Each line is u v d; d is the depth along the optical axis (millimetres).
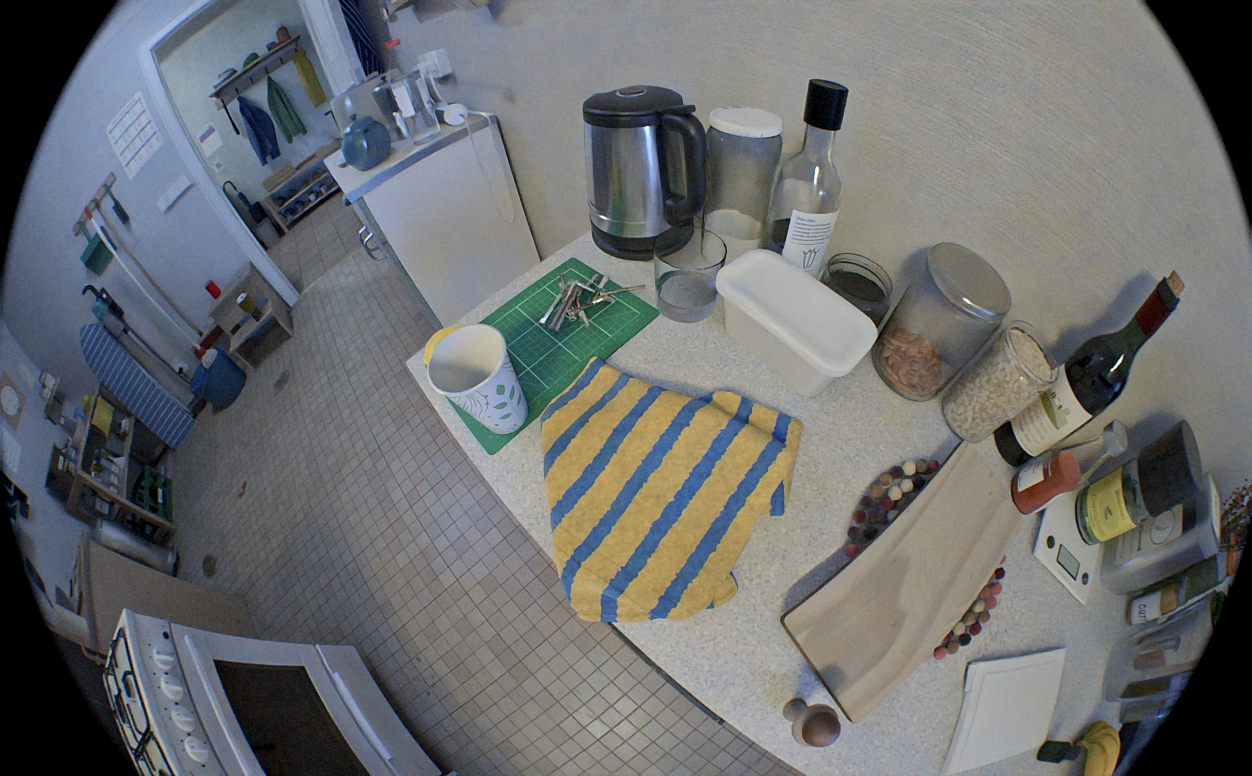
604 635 882
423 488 1155
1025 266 250
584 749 693
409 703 747
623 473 343
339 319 1701
